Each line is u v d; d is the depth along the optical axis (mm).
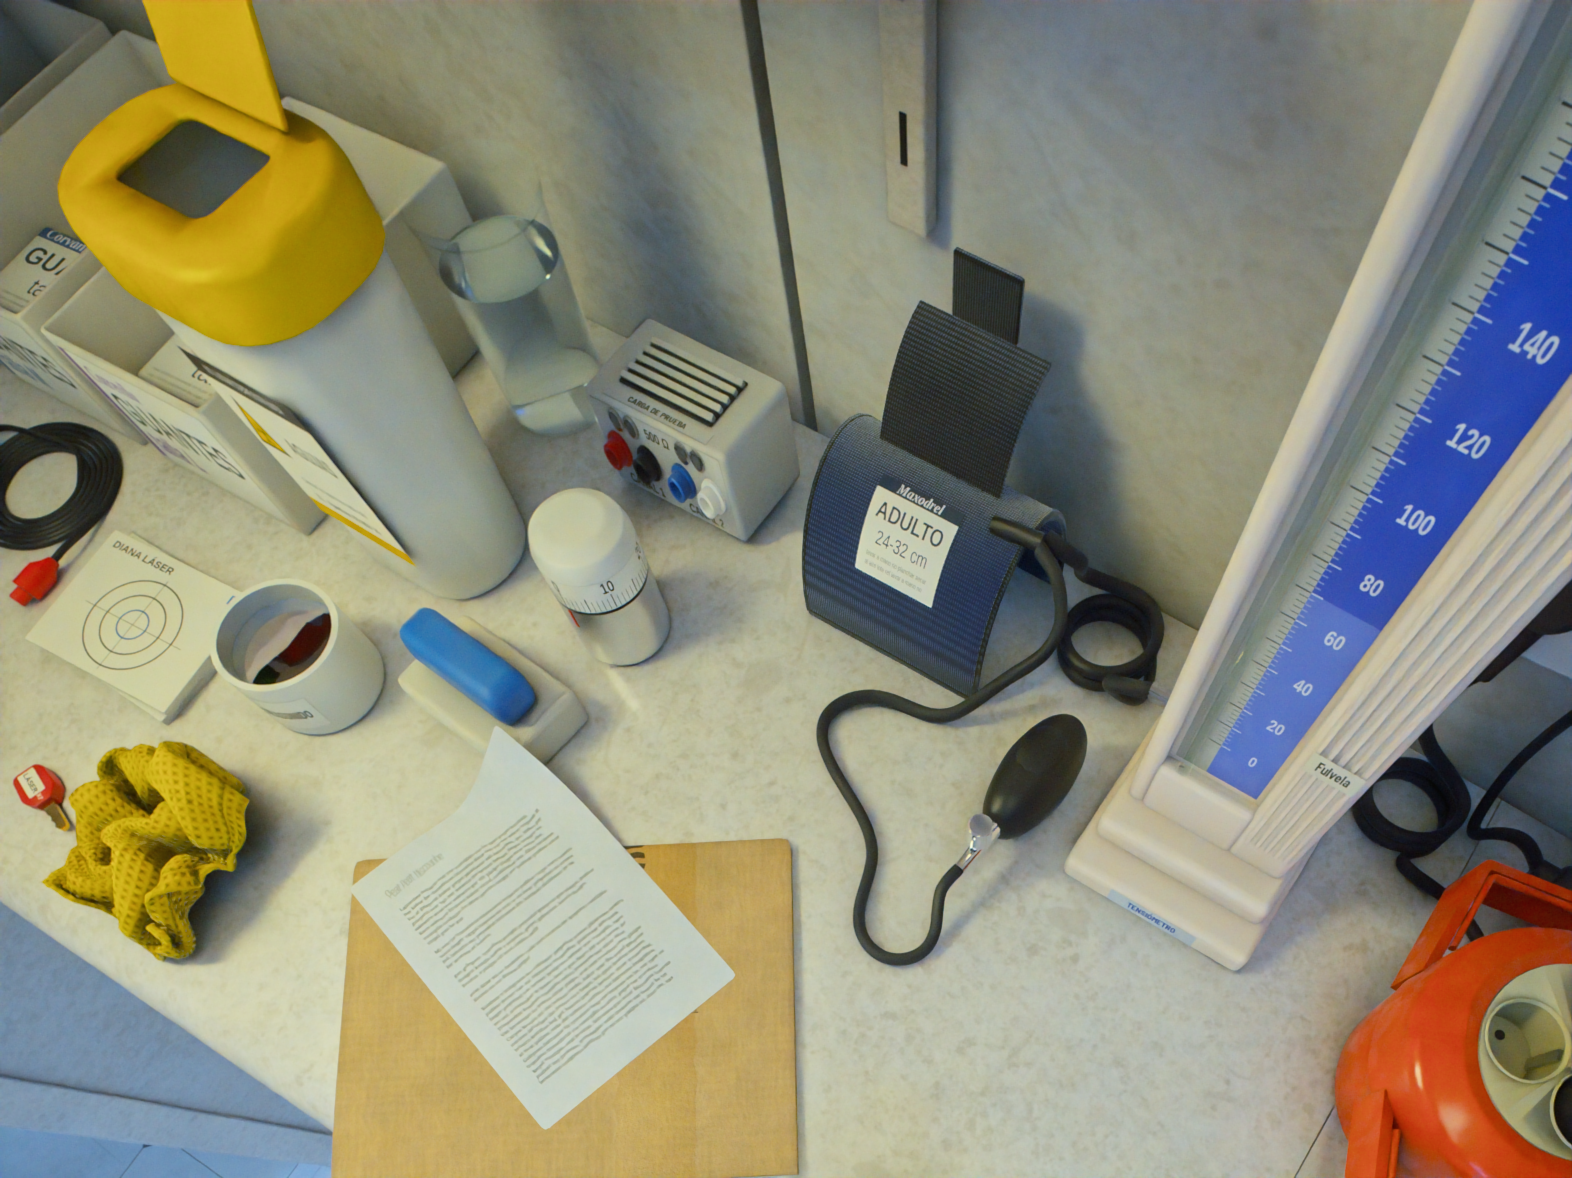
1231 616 232
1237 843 322
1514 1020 283
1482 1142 264
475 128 344
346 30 330
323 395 279
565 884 356
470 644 331
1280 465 186
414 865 358
